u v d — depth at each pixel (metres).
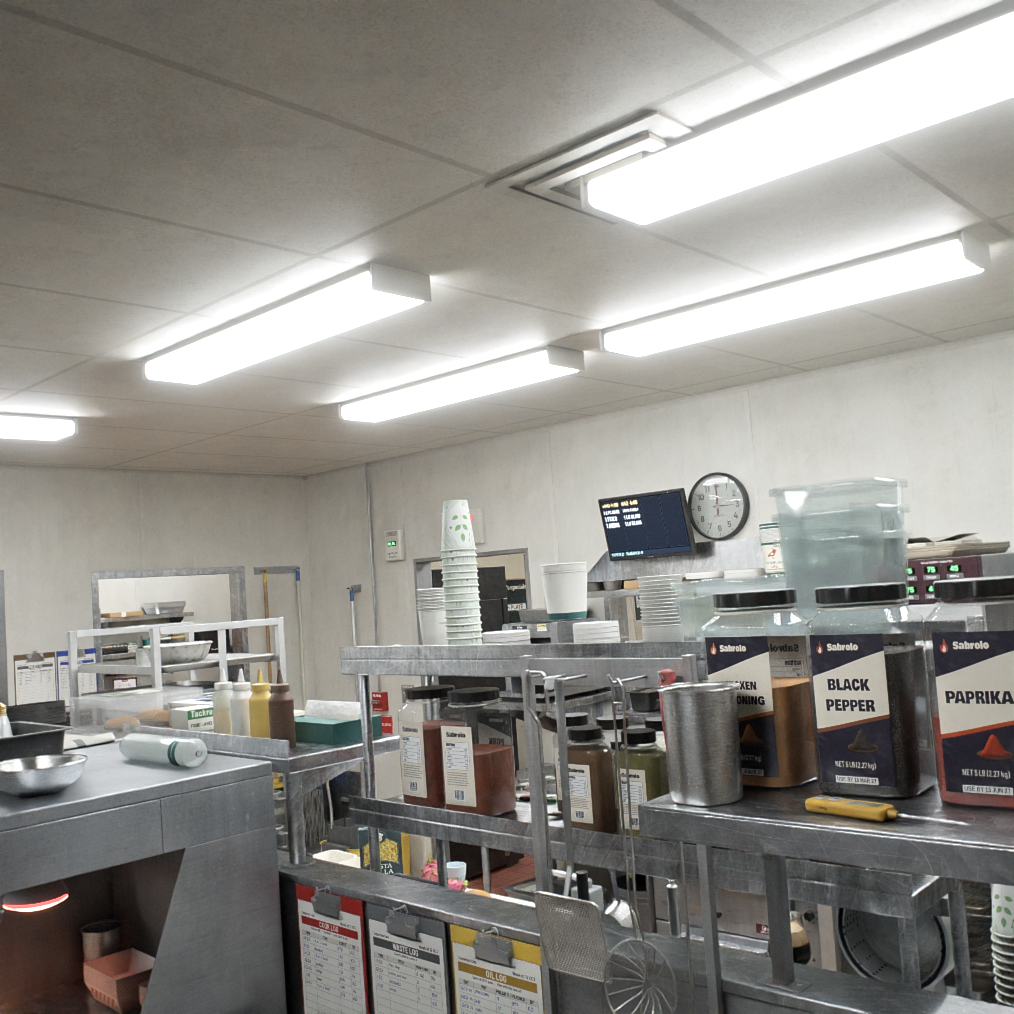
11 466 5.548
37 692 5.520
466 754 2.113
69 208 2.092
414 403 4.177
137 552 6.044
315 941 2.149
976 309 3.522
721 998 1.476
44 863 1.849
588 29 1.550
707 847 1.489
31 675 5.506
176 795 2.057
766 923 3.769
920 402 4.122
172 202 2.104
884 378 4.226
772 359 4.154
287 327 2.868
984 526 3.945
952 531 4.029
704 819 1.230
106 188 2.007
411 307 3.024
